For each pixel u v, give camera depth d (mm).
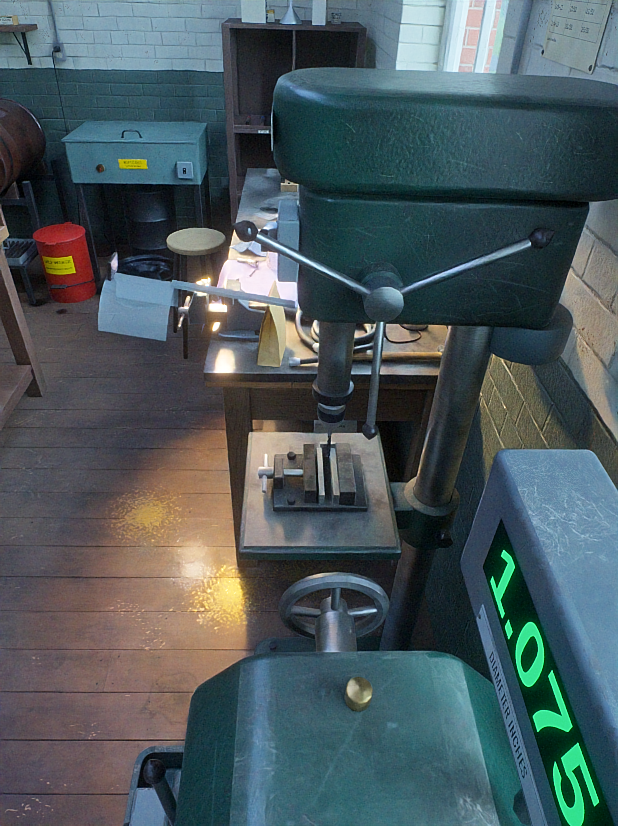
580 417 947
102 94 3701
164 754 813
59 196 3979
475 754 436
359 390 1583
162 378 2979
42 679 1716
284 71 3619
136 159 3352
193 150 3331
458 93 615
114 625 1867
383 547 1010
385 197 705
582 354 942
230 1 3398
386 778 415
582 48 930
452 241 738
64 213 4056
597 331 896
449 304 796
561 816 233
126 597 1953
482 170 650
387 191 670
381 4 3034
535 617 263
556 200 688
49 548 2102
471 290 783
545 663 252
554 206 712
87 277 3584
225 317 1597
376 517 1059
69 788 1488
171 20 3451
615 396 845
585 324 932
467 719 457
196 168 3397
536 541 269
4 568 2025
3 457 2475
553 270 764
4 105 3542
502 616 304
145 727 1619
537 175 653
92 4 3385
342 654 493
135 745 1579
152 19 3445
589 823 211
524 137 627
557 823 238
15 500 2282
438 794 408
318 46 3535
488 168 649
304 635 710
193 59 3589
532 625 266
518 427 1205
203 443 2589
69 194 4107
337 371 918
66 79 3637
